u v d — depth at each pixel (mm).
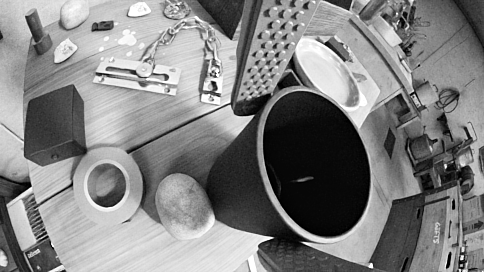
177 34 222
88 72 153
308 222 101
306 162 140
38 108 92
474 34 726
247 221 87
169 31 212
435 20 1260
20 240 158
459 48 1088
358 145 96
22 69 162
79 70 149
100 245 100
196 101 189
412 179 1930
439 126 1840
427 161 1890
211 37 230
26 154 75
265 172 62
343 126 102
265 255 61
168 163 152
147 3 233
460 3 704
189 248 128
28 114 85
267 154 173
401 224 1120
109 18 194
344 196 95
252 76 69
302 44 295
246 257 139
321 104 100
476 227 384
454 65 1281
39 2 112
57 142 93
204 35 239
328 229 75
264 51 56
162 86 178
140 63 180
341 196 97
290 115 114
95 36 174
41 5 120
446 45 1280
